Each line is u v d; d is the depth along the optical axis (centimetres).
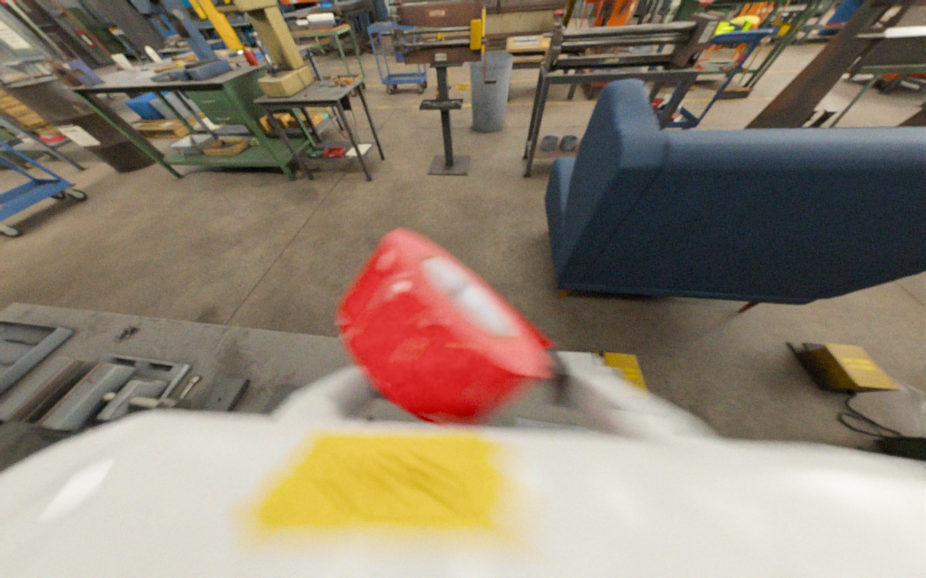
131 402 35.2
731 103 311.3
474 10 159.3
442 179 238.9
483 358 6.6
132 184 271.0
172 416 5.6
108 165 306.5
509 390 7.8
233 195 243.6
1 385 41.6
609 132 70.8
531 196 212.9
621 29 154.7
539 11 537.4
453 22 165.3
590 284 120.0
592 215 80.1
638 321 134.9
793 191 64.1
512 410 35.8
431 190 228.0
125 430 5.1
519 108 344.1
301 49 247.2
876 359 115.8
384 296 7.2
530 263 165.5
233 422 5.4
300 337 45.3
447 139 228.9
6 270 193.2
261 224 210.9
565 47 165.0
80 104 244.8
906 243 74.9
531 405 36.1
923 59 146.6
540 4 524.4
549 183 145.5
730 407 107.3
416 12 163.4
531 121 222.8
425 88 430.3
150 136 354.9
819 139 57.5
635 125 65.7
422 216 204.5
